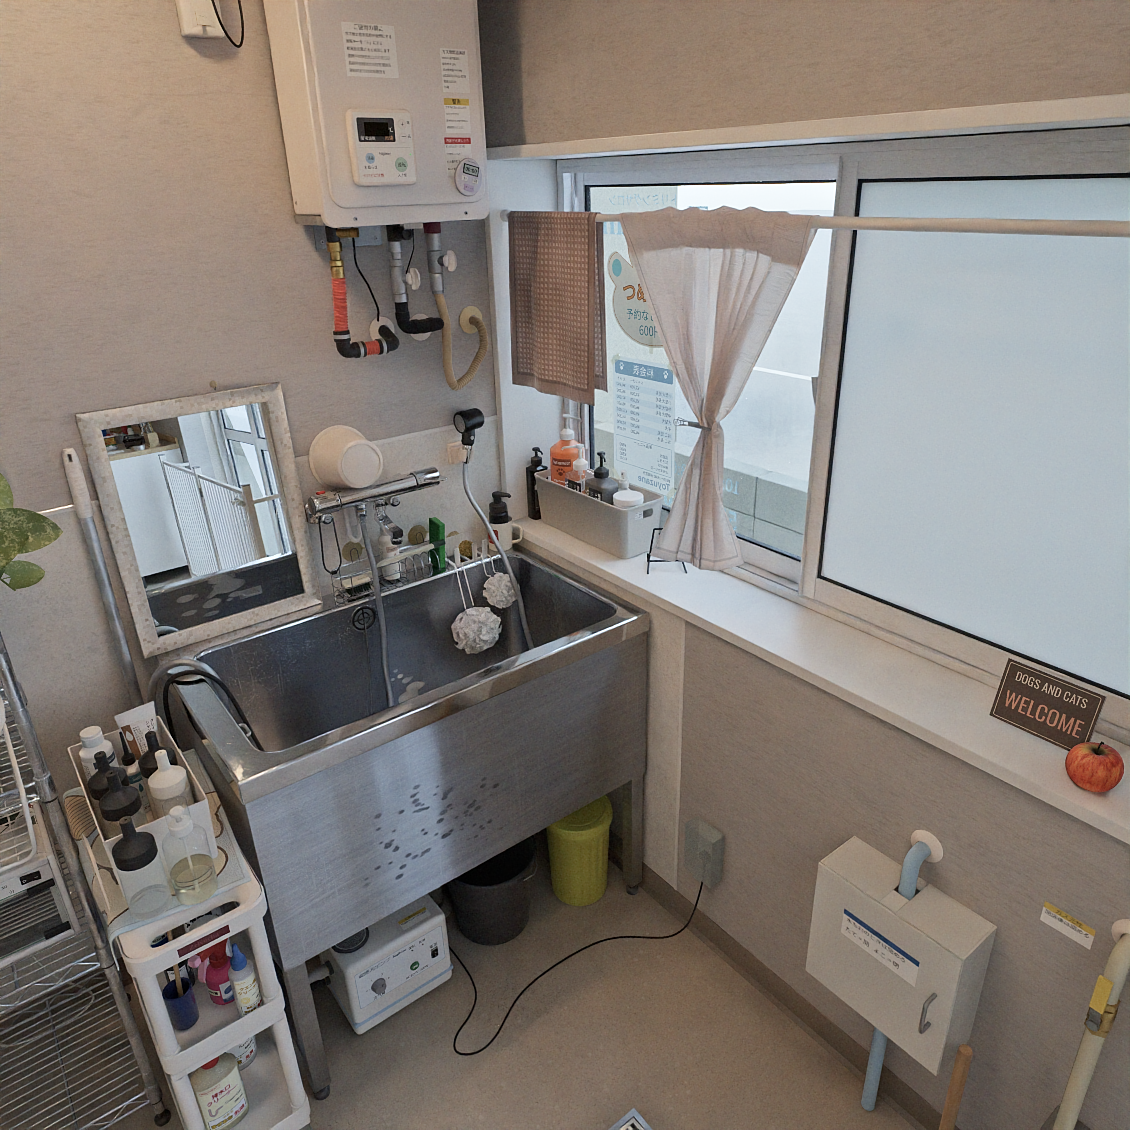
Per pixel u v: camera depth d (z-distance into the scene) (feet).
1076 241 4.018
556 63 5.535
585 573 6.891
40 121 4.735
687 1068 5.962
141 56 4.928
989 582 4.840
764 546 6.287
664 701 6.510
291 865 5.017
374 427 6.570
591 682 6.158
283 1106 5.456
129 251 5.194
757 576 6.273
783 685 5.440
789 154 5.058
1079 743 4.261
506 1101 5.783
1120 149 3.742
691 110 4.773
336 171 5.202
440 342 6.693
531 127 5.909
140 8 4.855
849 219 4.269
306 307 5.962
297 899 5.122
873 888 4.908
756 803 5.973
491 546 7.408
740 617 5.823
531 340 6.750
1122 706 4.409
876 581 5.455
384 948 6.079
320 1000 6.533
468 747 5.605
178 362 5.560
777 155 5.125
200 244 5.424
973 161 4.259
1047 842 4.259
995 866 4.542
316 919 5.261
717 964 6.730
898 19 3.741
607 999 6.477
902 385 4.935
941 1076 5.276
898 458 5.086
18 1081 6.002
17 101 4.648
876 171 4.675
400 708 5.227
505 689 5.626
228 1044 4.806
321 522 6.531
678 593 6.185
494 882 7.457
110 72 4.862
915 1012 4.803
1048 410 4.328
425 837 5.617
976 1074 5.046
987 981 4.793
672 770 6.676
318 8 4.861
